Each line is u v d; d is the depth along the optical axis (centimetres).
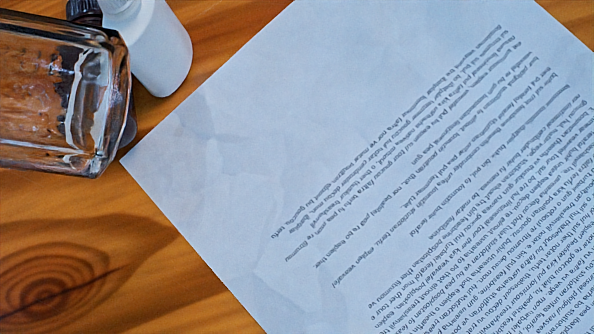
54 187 54.9
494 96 51.9
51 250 53.8
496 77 52.2
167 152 54.3
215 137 54.0
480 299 48.7
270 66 54.8
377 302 49.6
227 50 55.7
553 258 48.7
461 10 53.8
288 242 51.4
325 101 53.5
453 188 50.7
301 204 51.9
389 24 54.3
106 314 52.0
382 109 52.8
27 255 53.9
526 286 48.5
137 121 55.3
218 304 51.1
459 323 48.5
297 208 51.9
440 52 53.2
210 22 56.4
